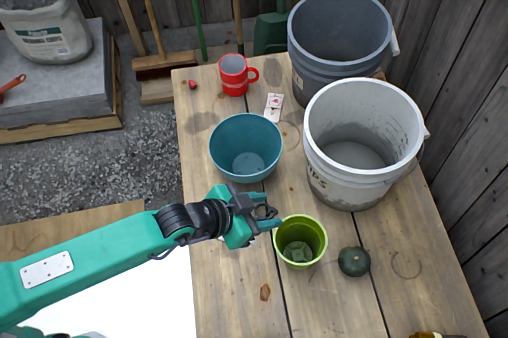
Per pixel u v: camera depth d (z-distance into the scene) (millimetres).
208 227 764
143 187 2130
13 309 628
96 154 2231
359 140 1256
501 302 1082
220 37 2571
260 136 1233
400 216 1166
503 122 955
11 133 2193
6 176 2181
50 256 674
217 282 1100
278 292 1084
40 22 1946
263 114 1332
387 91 1073
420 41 1267
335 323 1048
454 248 1265
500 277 1066
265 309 1067
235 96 1363
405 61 1382
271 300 1076
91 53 2209
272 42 2161
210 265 1120
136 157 2216
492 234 1066
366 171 959
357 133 1235
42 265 665
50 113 2135
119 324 1192
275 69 1411
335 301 1071
